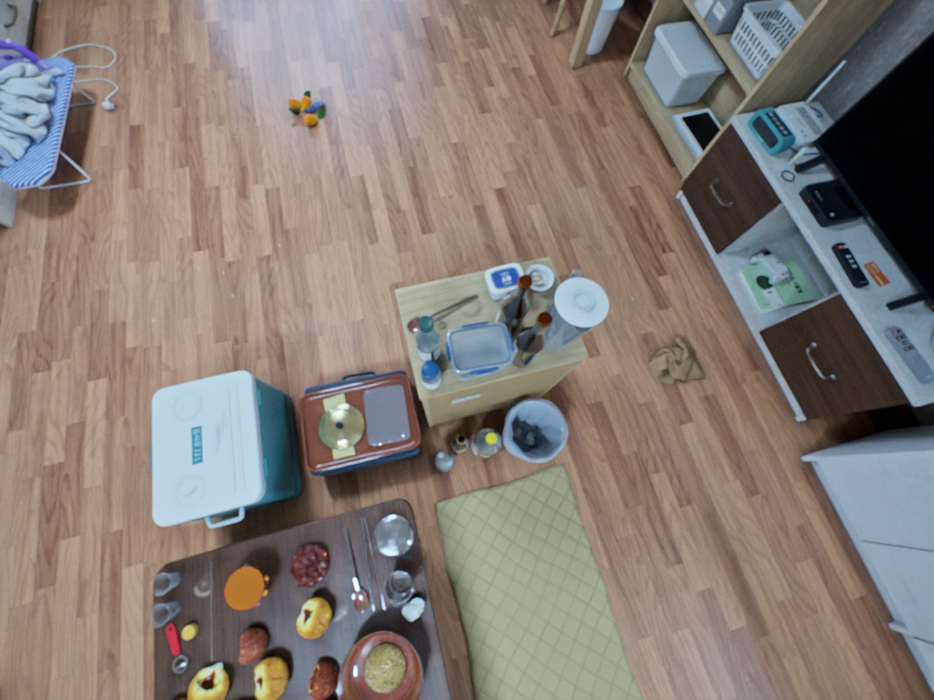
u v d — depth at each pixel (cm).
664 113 199.1
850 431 156.4
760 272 168.9
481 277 105.9
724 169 160.4
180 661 94.6
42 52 204.1
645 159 199.6
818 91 144.5
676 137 193.8
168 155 185.7
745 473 148.8
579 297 80.5
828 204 132.9
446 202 184.4
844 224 134.6
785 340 151.6
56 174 179.0
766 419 156.4
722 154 159.7
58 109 167.9
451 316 101.5
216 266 167.3
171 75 203.1
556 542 137.2
